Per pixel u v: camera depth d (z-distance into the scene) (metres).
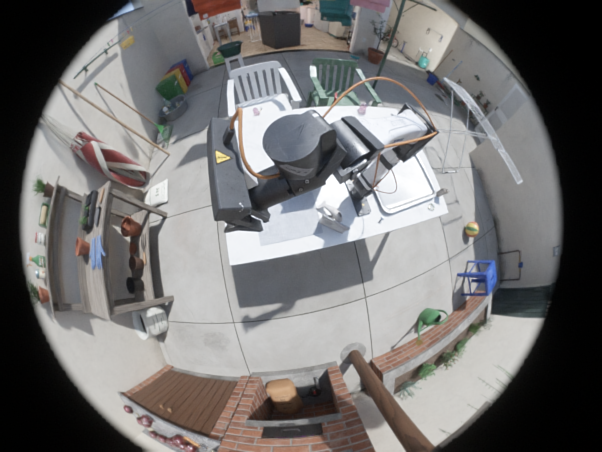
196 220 1.416
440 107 1.861
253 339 1.161
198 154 1.597
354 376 1.029
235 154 0.149
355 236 0.642
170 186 1.518
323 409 0.795
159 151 1.663
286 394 0.826
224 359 1.103
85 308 0.392
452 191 1.429
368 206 0.659
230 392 0.791
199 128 1.703
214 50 2.580
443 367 0.689
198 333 1.164
